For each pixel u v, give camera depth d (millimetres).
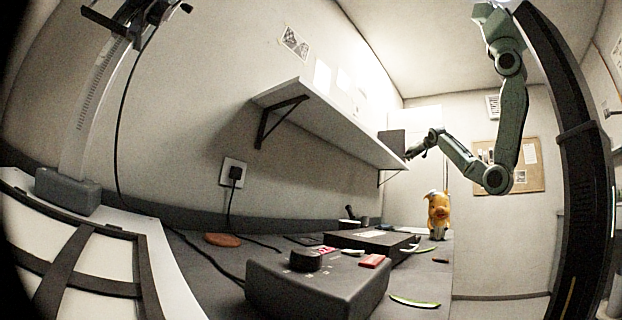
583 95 157
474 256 1373
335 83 1067
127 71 274
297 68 817
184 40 405
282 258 220
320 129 809
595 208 102
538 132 1261
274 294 159
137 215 267
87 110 145
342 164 1070
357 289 153
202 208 453
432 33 1286
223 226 485
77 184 113
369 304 173
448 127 1934
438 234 757
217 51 504
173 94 397
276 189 688
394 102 2027
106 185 230
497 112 1607
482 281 1219
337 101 1070
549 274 763
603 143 111
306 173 829
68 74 118
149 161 339
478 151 1656
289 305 148
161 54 352
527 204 1192
